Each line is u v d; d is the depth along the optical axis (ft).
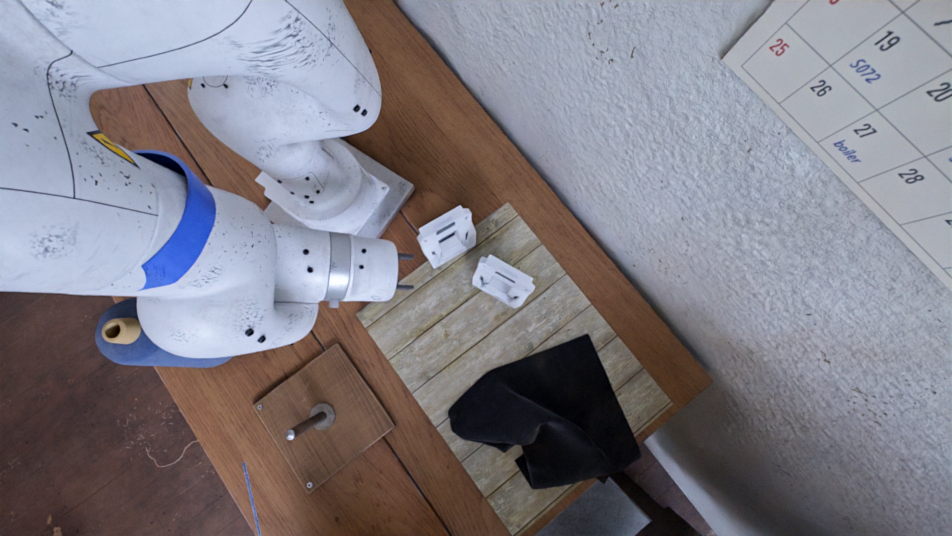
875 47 0.645
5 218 0.402
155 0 0.414
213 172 1.988
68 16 0.413
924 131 0.660
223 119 1.022
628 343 1.831
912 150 0.690
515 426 1.643
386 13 2.149
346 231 1.839
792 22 0.719
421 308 1.853
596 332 1.831
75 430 4.449
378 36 2.124
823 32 0.690
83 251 0.478
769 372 1.502
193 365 1.614
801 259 1.049
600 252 1.908
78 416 4.476
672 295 1.755
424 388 1.789
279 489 1.724
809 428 1.514
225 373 1.812
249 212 0.837
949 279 0.770
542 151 1.935
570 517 3.629
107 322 1.300
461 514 1.704
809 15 0.692
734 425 2.077
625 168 1.451
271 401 1.764
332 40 0.625
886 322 0.956
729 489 2.852
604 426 1.748
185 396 1.795
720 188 1.129
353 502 1.713
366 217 1.856
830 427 1.401
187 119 2.041
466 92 2.063
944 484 1.125
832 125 0.771
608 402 1.769
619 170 1.491
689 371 1.807
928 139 0.663
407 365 1.807
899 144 0.700
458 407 1.731
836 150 0.794
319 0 0.560
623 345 1.820
